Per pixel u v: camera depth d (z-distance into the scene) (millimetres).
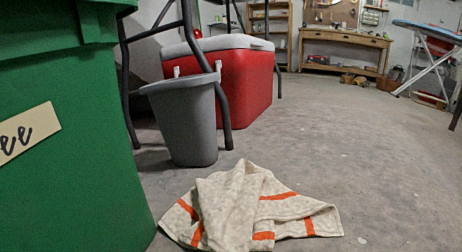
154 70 770
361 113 1002
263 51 693
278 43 3343
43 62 82
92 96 146
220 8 2231
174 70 563
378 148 635
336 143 644
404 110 1256
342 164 534
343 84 2146
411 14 2241
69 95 119
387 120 945
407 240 334
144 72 715
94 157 176
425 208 402
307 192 436
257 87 743
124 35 360
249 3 2771
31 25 58
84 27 95
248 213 323
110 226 224
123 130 211
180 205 372
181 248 324
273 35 3232
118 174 221
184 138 455
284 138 664
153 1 1159
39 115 97
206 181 380
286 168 511
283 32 2978
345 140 669
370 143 664
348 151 600
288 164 527
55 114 112
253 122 804
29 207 108
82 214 175
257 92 759
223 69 560
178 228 346
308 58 3284
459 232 345
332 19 2754
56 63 93
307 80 2224
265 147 608
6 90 64
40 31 66
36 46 69
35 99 89
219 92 468
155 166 543
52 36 76
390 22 2496
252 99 720
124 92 490
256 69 667
